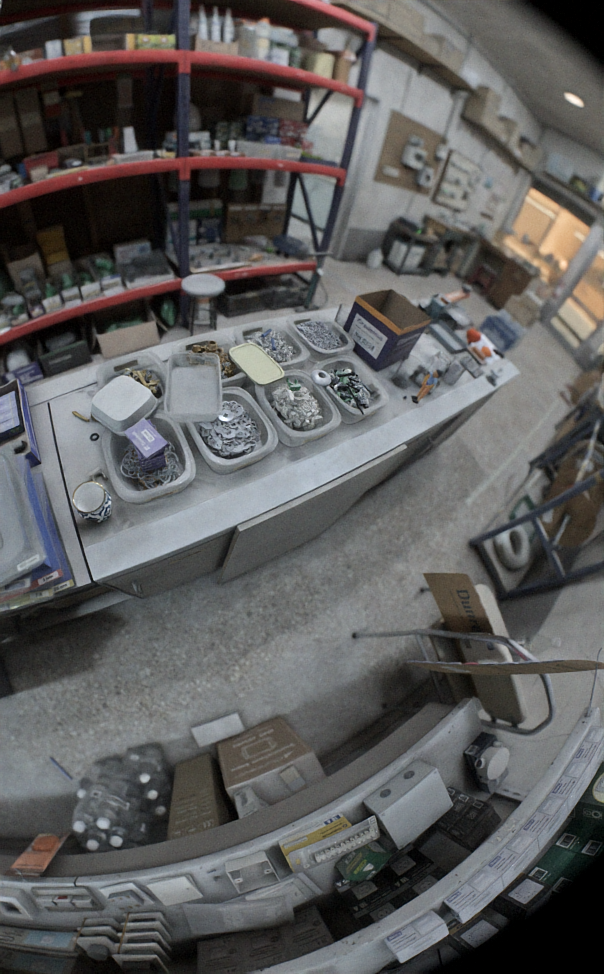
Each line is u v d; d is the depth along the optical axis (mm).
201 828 444
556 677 417
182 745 961
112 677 1111
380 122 1483
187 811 544
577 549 870
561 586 786
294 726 995
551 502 834
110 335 1959
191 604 1288
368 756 458
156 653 1175
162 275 1840
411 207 2483
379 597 1278
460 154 1706
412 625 1191
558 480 1049
